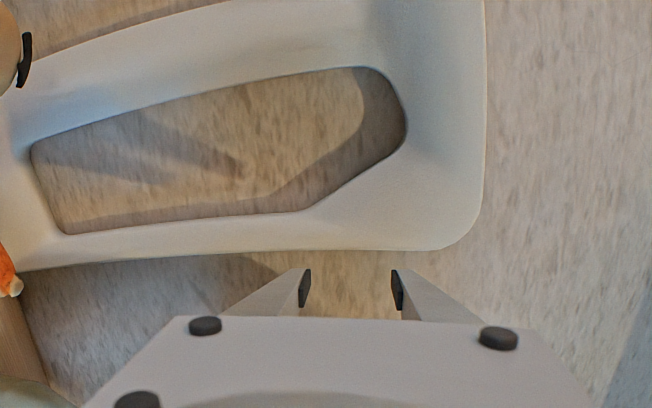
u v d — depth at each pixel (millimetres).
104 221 300
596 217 156
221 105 219
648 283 155
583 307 185
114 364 381
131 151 259
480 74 137
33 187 293
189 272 297
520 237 185
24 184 285
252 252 269
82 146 270
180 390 57
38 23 224
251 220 236
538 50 128
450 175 172
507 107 152
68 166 284
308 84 193
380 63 156
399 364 52
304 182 227
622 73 111
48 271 349
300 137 213
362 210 204
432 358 52
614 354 186
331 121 200
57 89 229
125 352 367
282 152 222
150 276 313
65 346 394
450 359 51
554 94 136
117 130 254
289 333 67
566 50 121
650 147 121
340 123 198
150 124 243
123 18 206
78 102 230
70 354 397
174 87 204
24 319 383
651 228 141
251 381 55
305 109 202
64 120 241
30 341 390
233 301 296
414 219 193
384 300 247
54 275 349
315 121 204
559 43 121
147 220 286
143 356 69
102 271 327
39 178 299
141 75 207
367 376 51
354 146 203
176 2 190
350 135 200
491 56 142
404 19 138
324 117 200
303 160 220
